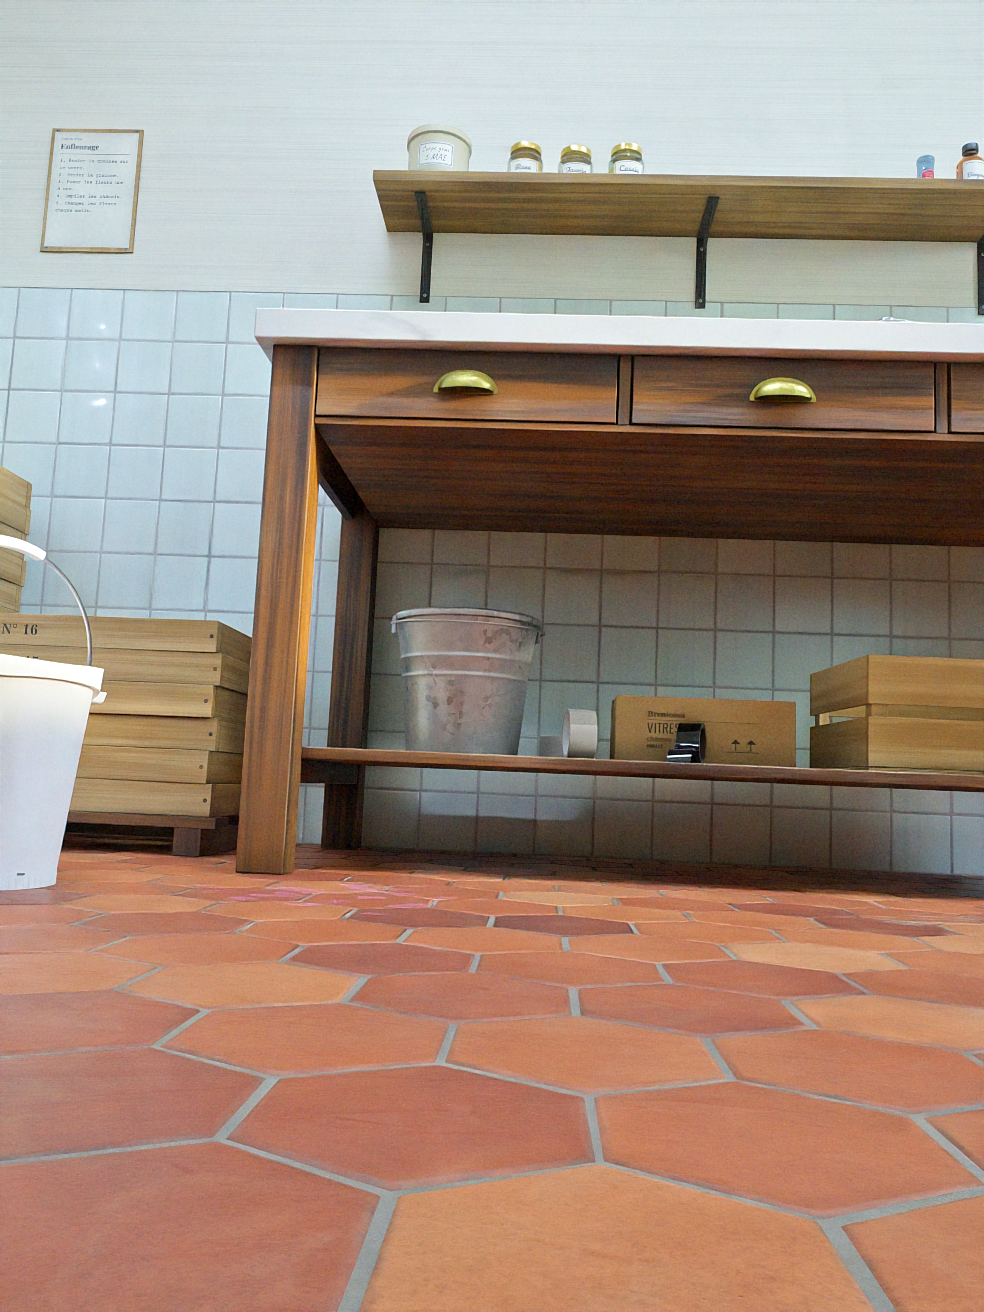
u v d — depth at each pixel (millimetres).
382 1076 536
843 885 1857
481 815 2316
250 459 2438
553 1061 578
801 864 2273
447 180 2265
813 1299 317
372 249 2487
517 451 1777
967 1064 612
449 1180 401
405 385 1679
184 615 2401
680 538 2371
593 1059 586
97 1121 448
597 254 2460
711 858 2284
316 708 2361
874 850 2269
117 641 1919
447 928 1086
